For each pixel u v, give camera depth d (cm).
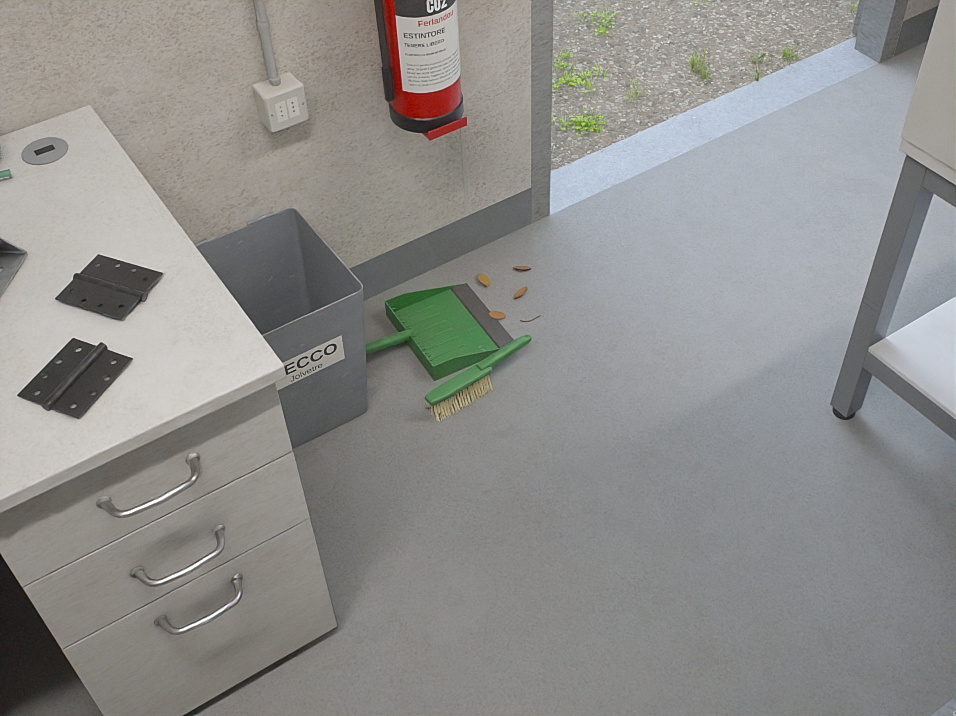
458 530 215.9
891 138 298.5
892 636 197.0
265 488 163.2
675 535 213.3
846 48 330.2
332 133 226.1
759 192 284.6
